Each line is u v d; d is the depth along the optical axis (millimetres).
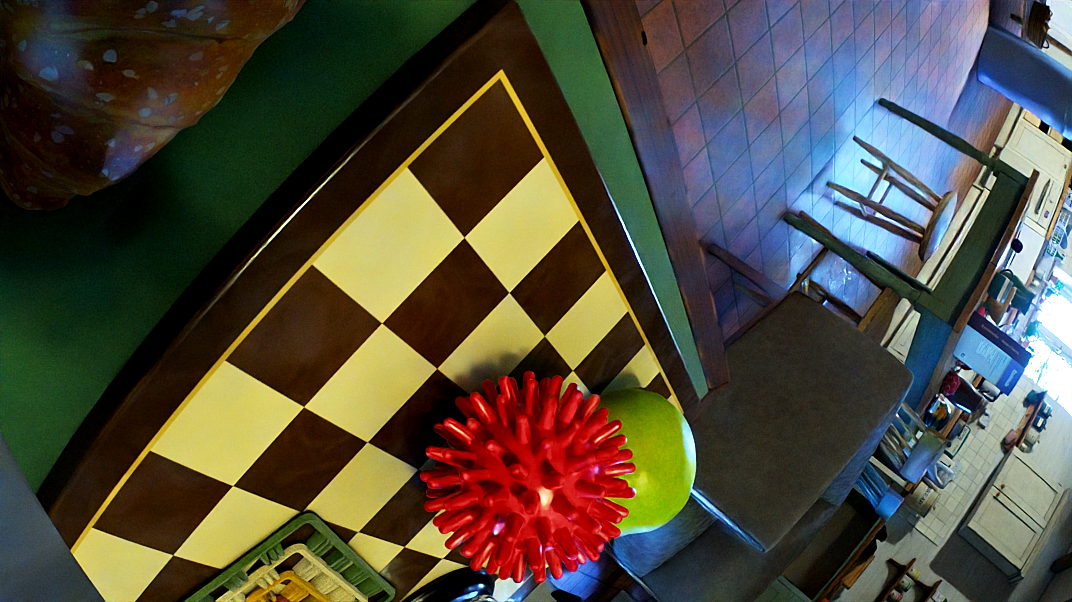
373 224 188
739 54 1553
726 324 2390
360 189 179
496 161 206
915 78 2532
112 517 174
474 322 241
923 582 4048
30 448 156
